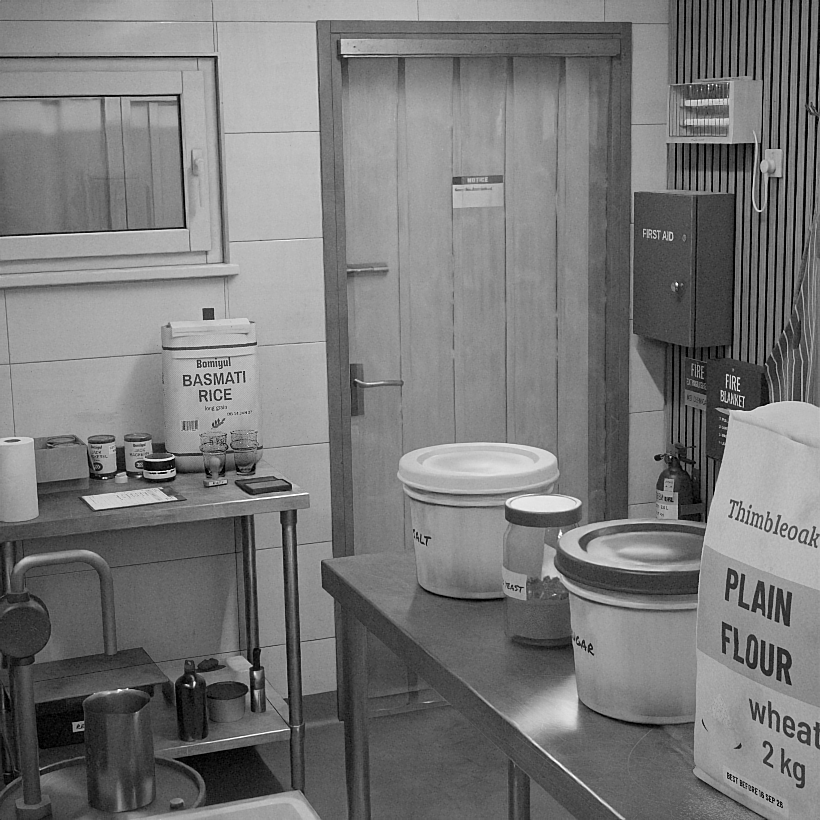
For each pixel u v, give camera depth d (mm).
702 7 4423
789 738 895
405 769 4251
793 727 890
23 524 3625
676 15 4563
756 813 940
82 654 4281
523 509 1232
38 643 2609
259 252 4267
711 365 4413
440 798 4064
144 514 3727
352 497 4481
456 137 4545
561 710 1111
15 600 2595
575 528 1156
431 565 1382
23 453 3626
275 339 4327
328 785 4158
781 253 4158
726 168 4379
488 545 1355
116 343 4165
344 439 4441
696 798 963
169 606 4349
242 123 4188
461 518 1351
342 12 4235
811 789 886
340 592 1455
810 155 3998
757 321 4307
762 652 905
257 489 3869
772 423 915
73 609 4249
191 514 3771
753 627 913
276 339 4328
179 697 3907
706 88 4409
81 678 3978
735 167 4341
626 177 4627
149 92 4085
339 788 4138
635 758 1025
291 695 3986
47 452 3900
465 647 1248
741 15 4240
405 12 4301
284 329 4332
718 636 945
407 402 4634
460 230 4601
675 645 1060
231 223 4224
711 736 965
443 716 4625
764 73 4161
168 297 4195
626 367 4740
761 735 916
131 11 4030
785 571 885
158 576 4322
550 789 1034
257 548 4414
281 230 4279
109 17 4012
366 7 4258
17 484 3629
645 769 1007
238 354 4089
